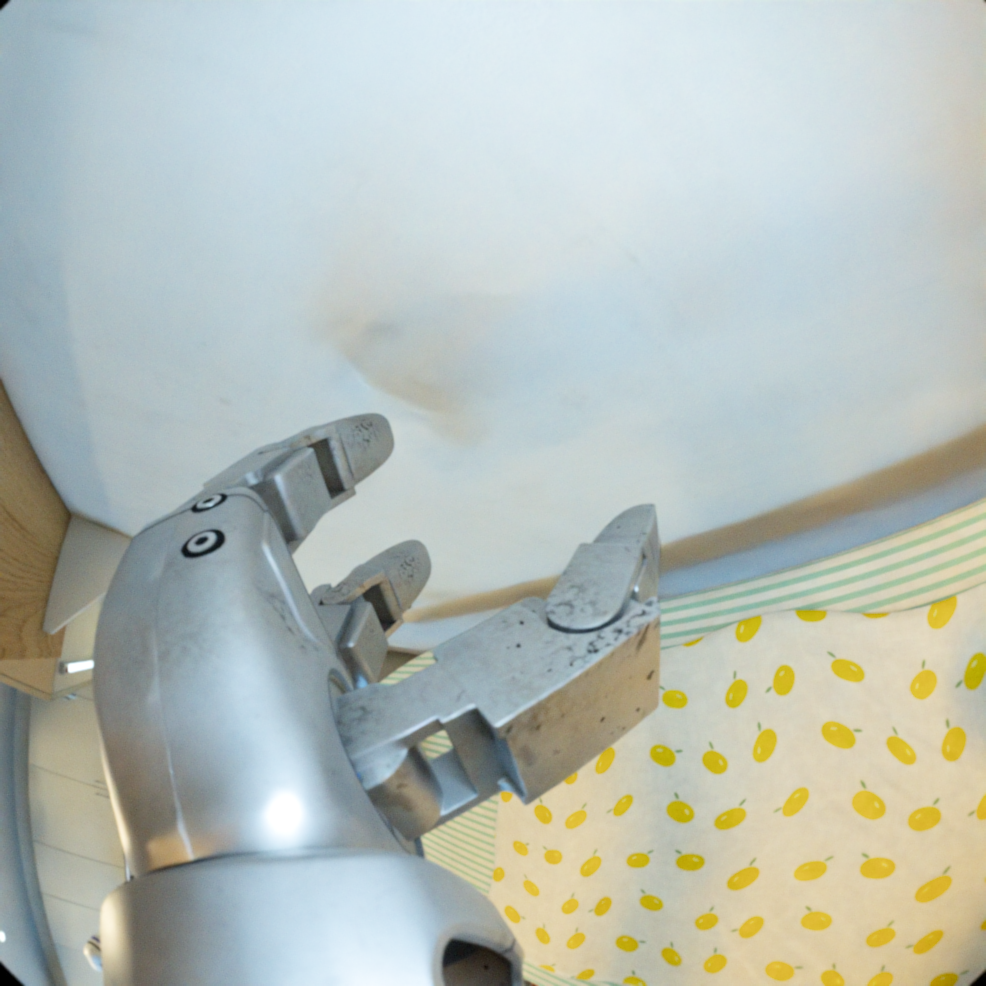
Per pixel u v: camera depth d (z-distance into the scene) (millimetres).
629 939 187
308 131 79
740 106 66
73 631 718
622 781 259
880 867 106
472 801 65
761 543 313
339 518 299
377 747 55
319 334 145
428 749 435
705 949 148
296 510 111
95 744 1681
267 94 67
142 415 188
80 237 89
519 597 481
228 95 65
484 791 66
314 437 136
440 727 60
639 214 100
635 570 83
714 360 146
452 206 102
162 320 131
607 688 67
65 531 346
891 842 110
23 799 1198
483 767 64
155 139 69
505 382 167
